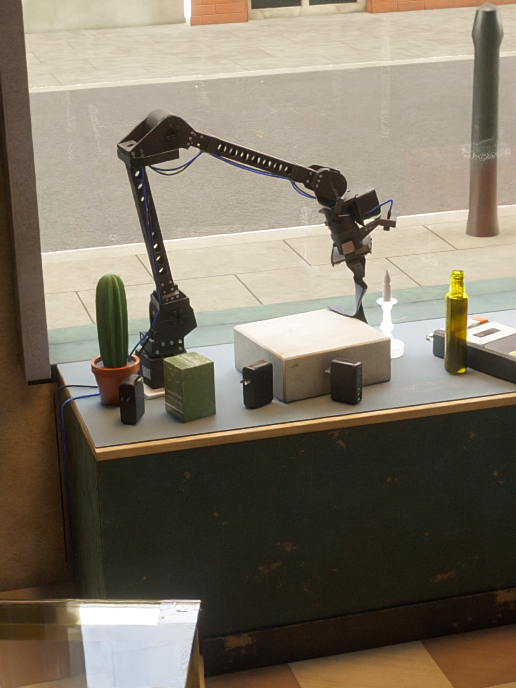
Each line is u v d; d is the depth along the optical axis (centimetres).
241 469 316.5
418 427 324.5
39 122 868.2
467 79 955.1
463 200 687.9
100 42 1125.5
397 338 361.2
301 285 580.1
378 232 643.9
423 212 671.0
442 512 332.9
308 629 332.3
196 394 316.9
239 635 328.2
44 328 337.8
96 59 1057.9
